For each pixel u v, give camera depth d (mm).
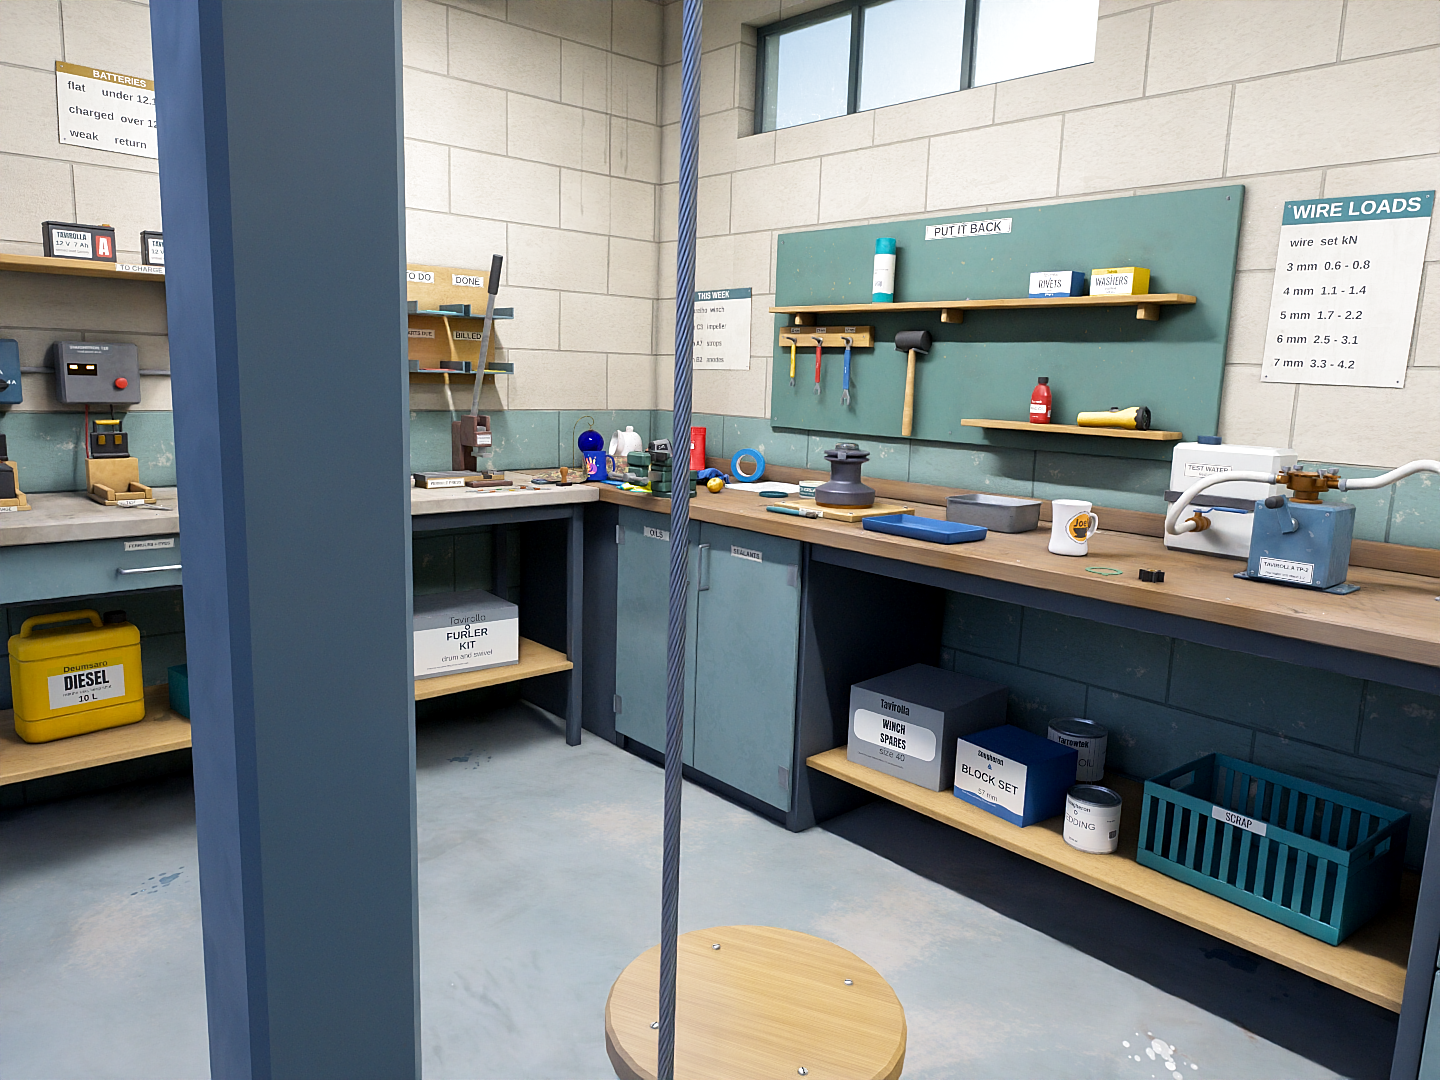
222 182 241
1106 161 2704
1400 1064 1788
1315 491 2028
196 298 256
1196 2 2500
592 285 3932
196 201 249
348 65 255
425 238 3457
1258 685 2531
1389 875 2107
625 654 3392
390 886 297
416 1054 312
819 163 3447
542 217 3744
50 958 2183
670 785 166
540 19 3624
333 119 255
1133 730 2787
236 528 255
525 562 3860
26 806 2903
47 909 2373
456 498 3015
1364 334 2291
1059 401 2841
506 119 3592
